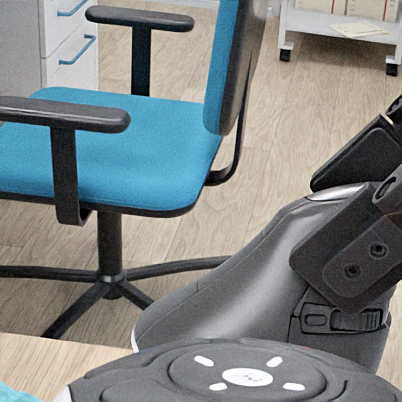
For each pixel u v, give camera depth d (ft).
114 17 6.450
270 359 0.632
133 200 5.502
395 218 0.927
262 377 0.601
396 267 0.999
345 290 0.994
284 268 1.040
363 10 12.390
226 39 4.994
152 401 0.530
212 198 8.668
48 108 4.948
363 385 0.603
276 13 13.656
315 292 1.044
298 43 12.766
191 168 5.761
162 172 5.640
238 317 1.035
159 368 0.585
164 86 10.844
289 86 11.332
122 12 6.490
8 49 7.782
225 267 1.076
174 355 0.614
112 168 5.604
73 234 7.825
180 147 5.966
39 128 5.947
